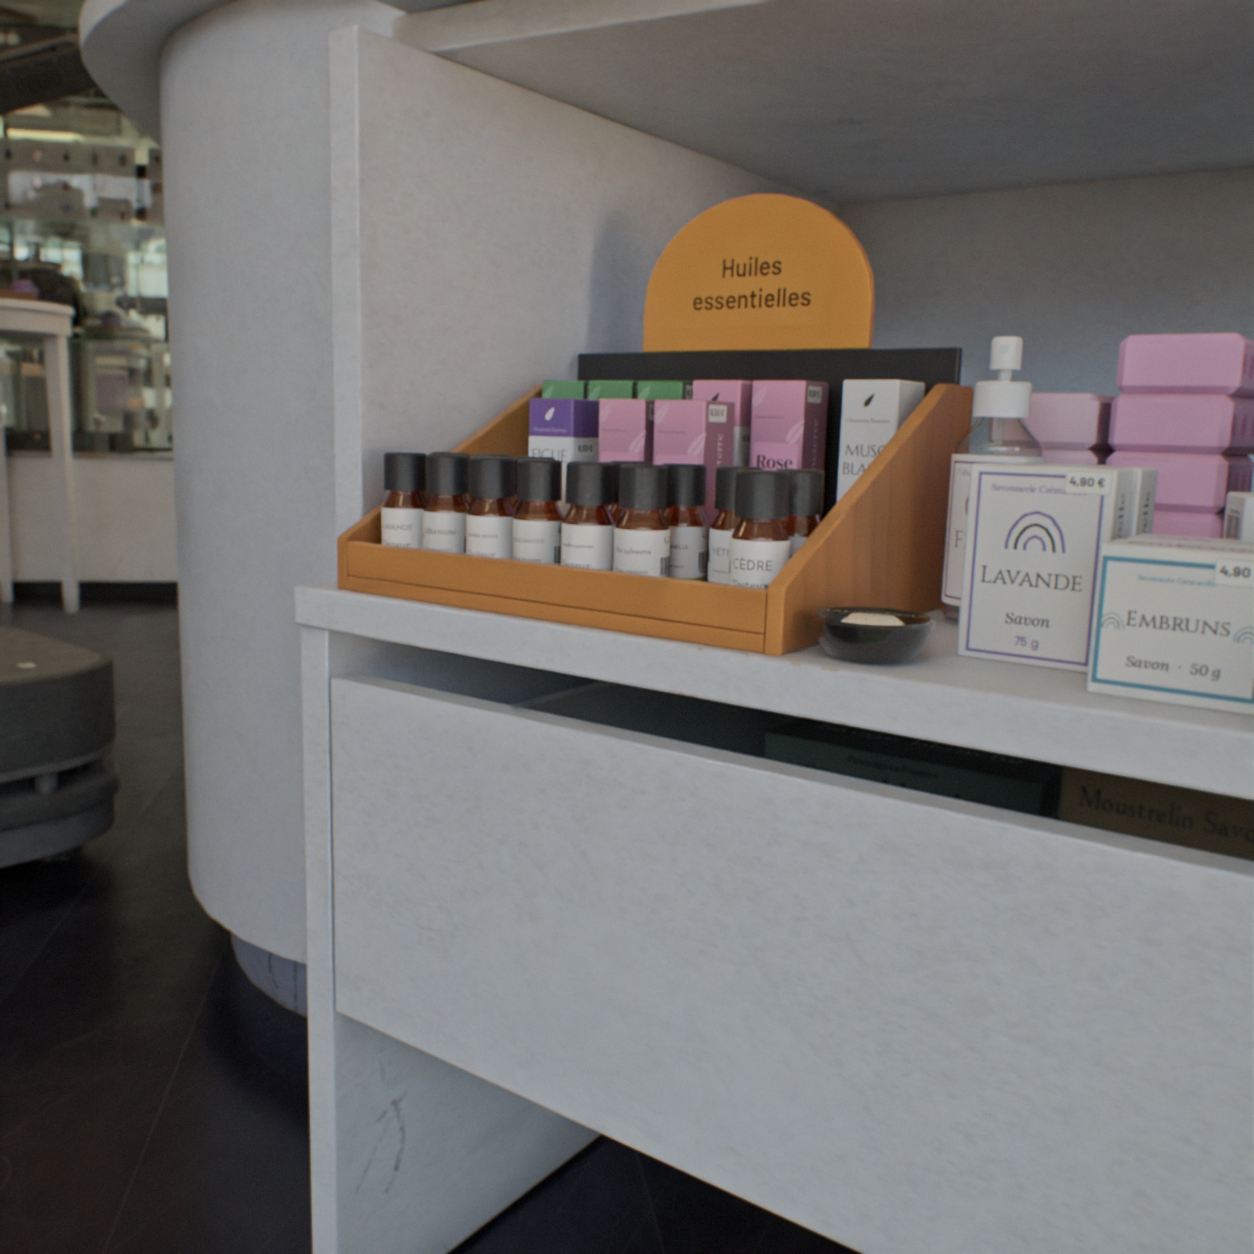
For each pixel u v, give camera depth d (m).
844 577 0.517
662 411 0.614
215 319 0.994
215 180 0.970
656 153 0.820
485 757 0.579
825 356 0.659
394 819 0.624
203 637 1.073
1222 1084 0.395
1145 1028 0.408
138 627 3.054
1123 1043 0.413
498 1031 0.597
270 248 0.939
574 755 0.545
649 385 0.679
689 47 0.625
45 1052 1.027
